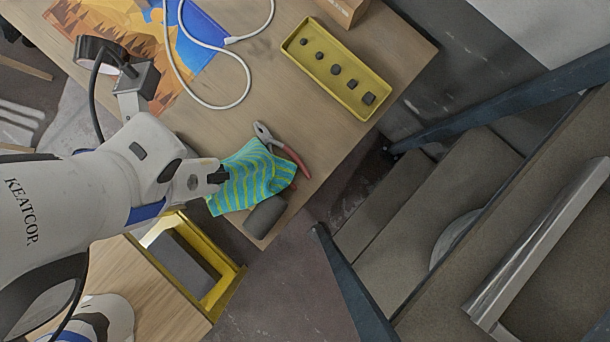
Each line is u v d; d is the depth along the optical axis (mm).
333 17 750
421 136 1153
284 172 716
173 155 320
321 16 758
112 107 750
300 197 739
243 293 1577
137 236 1592
